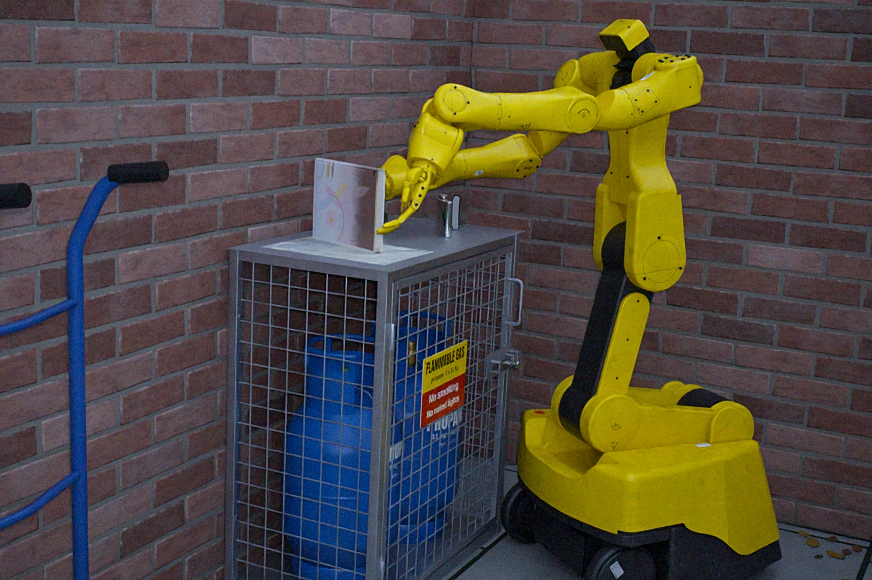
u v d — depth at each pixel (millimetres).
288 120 2956
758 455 3130
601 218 3055
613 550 2907
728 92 3480
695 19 3489
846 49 3318
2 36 2120
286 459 2927
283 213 2989
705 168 3545
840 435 3494
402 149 3500
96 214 1883
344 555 2904
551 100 2581
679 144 3571
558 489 3011
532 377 3910
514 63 3763
